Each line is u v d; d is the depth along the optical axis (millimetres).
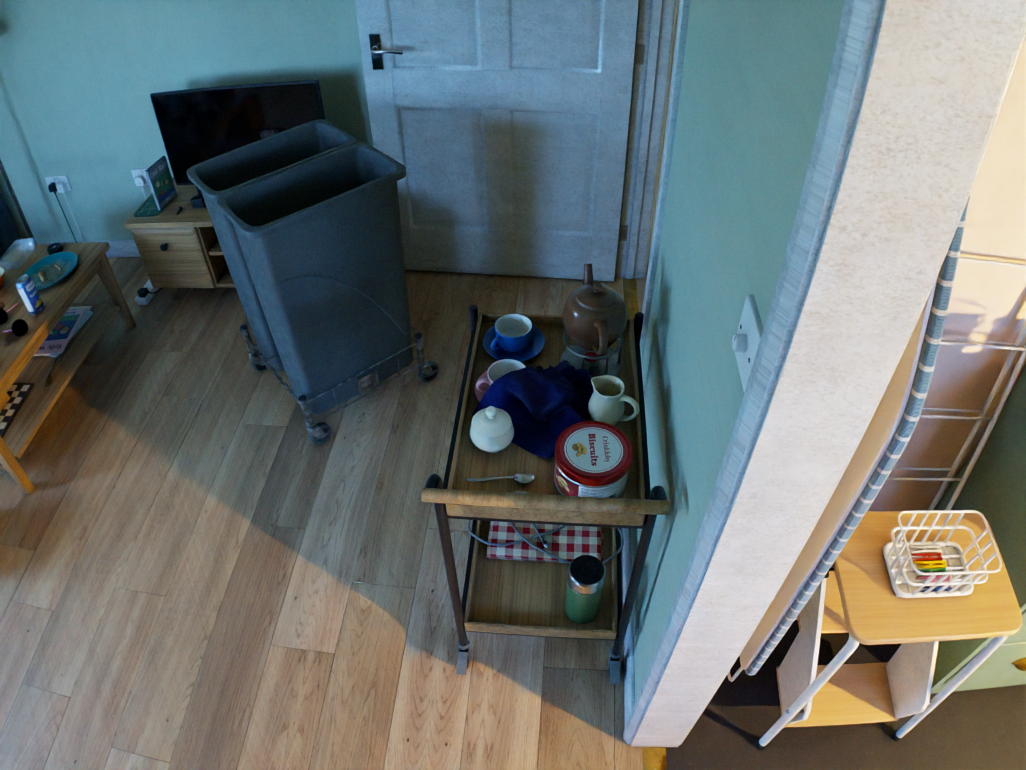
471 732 1628
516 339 1539
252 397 2493
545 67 2349
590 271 1523
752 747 1572
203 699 1664
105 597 1872
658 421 1544
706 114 1092
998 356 1342
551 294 2916
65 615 1816
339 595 1913
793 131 652
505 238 2874
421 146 2616
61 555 1971
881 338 641
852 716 1520
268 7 2354
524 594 1702
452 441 1421
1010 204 1088
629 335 1633
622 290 2933
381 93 2470
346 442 2333
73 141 2778
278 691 1695
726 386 922
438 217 2840
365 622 1852
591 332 1420
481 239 2890
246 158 2110
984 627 1123
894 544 1206
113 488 2176
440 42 2314
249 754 1564
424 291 2943
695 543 979
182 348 2701
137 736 1570
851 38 460
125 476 2216
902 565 1161
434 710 1670
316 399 2216
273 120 2472
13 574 1904
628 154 2590
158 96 2405
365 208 1915
